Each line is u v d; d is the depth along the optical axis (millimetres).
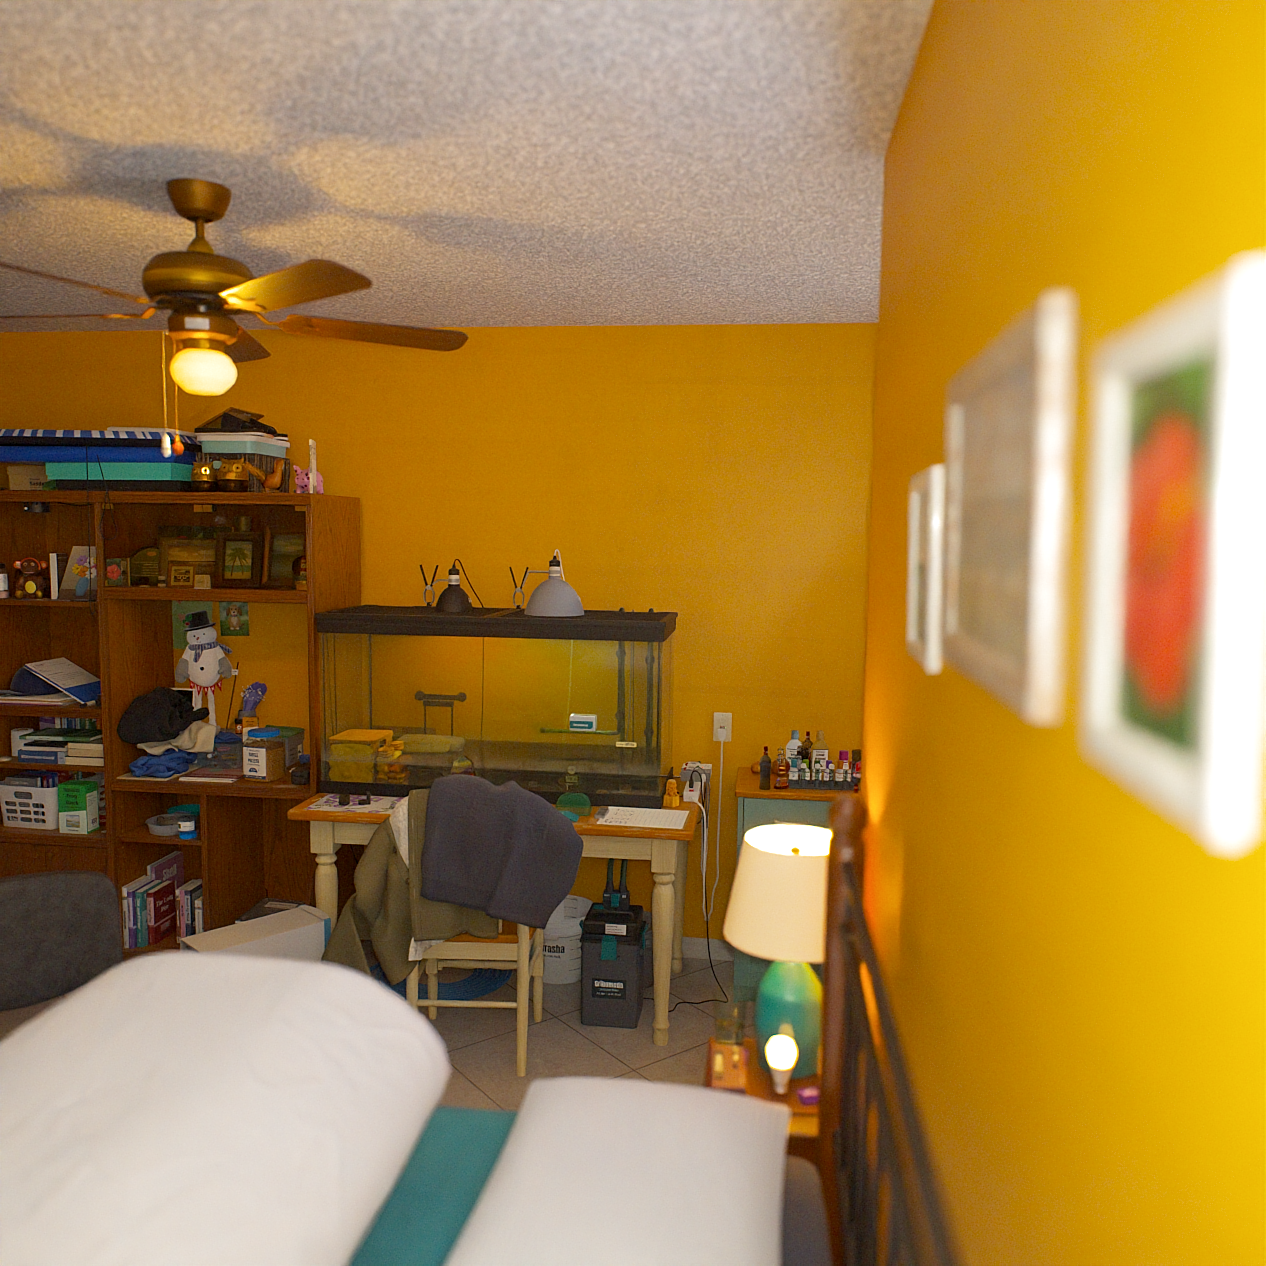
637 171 2295
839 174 2295
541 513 4093
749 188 2396
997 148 1069
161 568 3876
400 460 4146
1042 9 901
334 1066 1437
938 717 1328
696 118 1998
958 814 1178
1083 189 766
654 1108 1606
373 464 4162
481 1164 1692
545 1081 1791
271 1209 1174
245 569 3873
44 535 4300
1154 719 576
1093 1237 680
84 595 3936
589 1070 3296
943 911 1255
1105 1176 660
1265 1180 456
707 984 3941
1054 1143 772
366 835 3520
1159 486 570
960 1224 1103
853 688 4004
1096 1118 680
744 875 2047
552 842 3107
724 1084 1922
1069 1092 739
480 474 4109
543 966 3594
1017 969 895
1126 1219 621
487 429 4087
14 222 2749
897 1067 1049
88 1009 1501
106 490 3803
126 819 4007
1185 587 534
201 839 3874
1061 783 780
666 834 3320
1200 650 515
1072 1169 728
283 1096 1331
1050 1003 793
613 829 3341
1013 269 982
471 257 3032
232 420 3837
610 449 4033
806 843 2109
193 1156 1178
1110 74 711
